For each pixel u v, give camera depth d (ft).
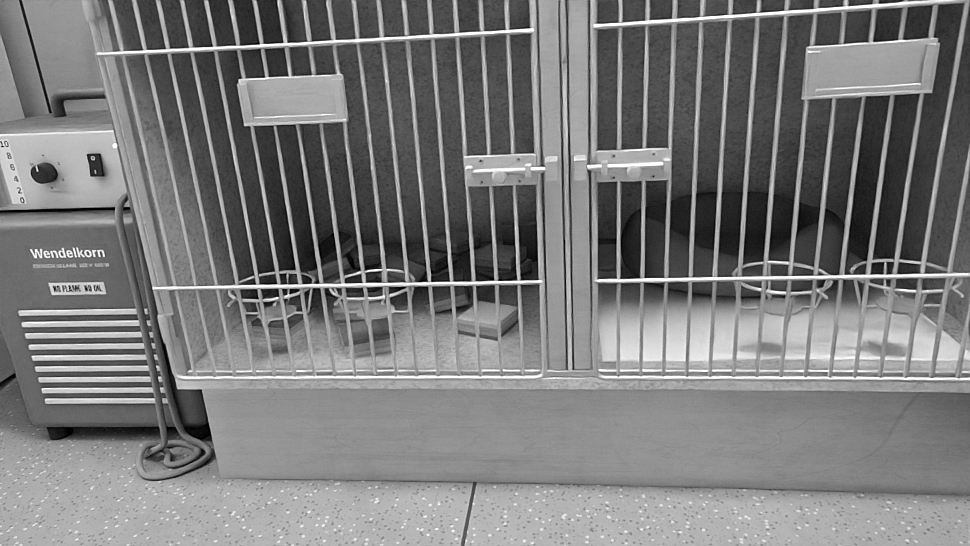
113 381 4.315
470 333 3.936
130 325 4.169
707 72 4.961
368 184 5.511
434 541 3.482
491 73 5.124
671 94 2.893
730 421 3.595
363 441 3.886
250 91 3.068
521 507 3.679
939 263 3.932
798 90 4.936
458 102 5.220
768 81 4.937
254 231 4.553
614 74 5.033
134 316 4.160
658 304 4.186
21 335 4.290
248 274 4.458
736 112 5.029
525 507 3.677
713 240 4.792
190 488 4.014
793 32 4.817
